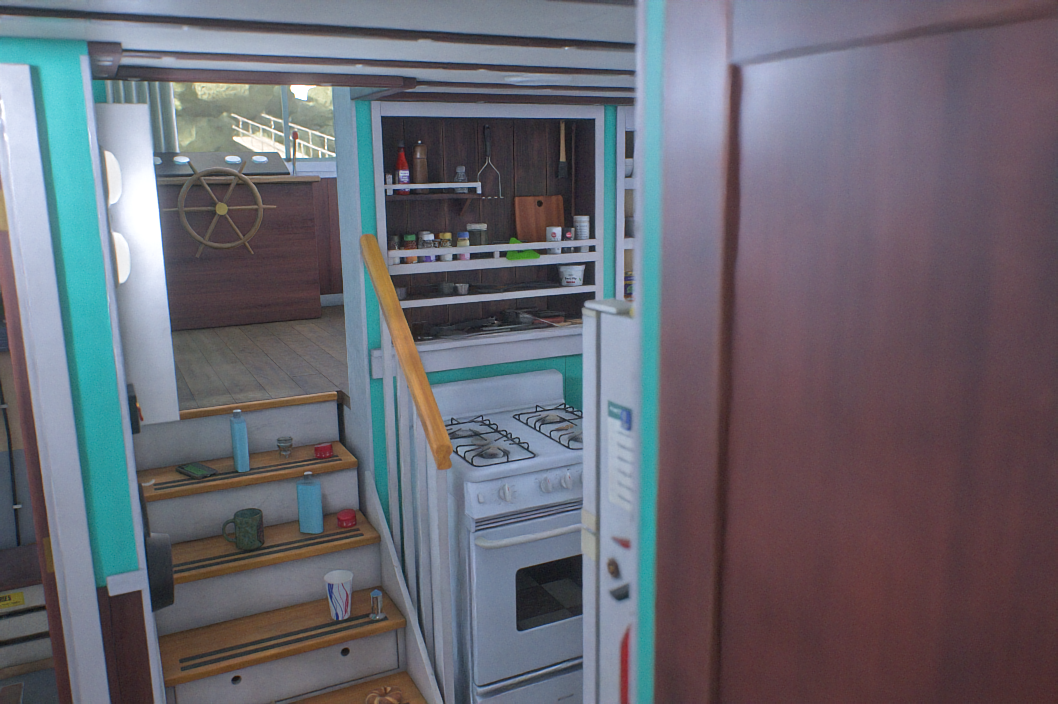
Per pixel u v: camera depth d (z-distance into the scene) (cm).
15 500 335.1
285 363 369.8
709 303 69.5
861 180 55.7
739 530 70.4
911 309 53.3
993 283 48.3
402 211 301.8
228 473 291.7
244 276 459.5
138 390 202.3
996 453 49.2
